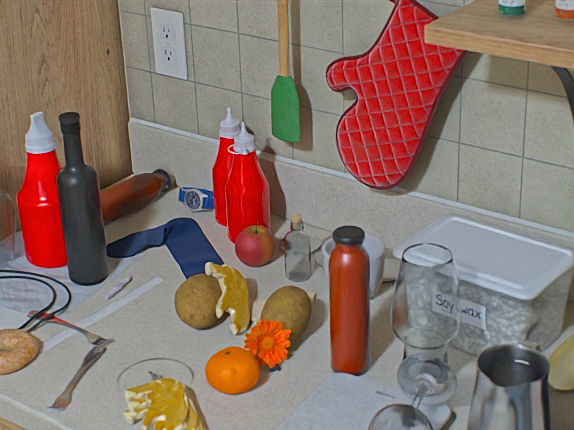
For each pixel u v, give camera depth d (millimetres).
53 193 1745
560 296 1517
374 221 1810
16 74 1850
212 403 1461
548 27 1359
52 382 1515
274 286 1722
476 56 1603
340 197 1834
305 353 1556
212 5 1858
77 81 1962
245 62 1862
